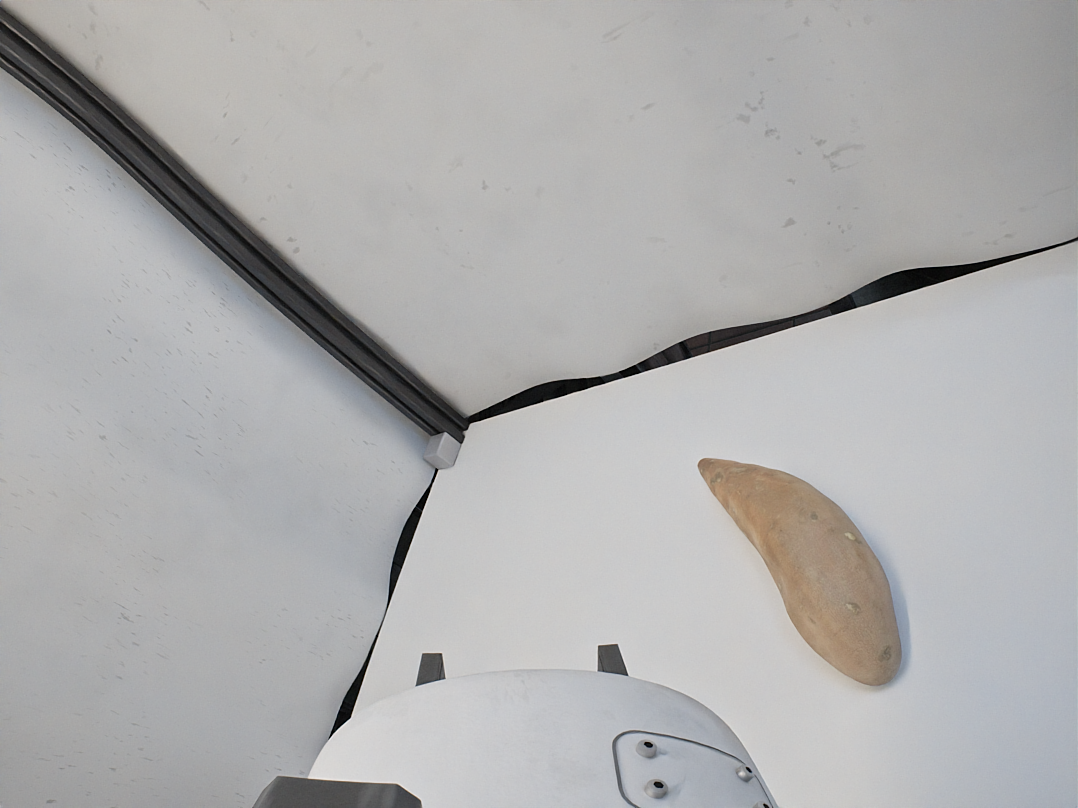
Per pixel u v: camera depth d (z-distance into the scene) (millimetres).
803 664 294
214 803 379
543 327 552
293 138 446
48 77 370
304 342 586
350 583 546
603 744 66
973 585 253
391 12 342
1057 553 232
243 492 492
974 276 362
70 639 344
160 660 394
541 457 563
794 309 460
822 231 402
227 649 445
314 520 550
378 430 623
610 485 484
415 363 641
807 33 297
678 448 461
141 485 409
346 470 597
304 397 564
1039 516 248
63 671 331
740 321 496
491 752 64
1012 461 275
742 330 1549
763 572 349
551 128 400
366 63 370
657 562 406
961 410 317
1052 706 201
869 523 320
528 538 505
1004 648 224
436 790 58
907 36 267
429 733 69
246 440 518
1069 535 232
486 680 82
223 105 424
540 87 374
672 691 85
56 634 338
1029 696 207
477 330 595
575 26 325
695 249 449
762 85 332
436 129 408
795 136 354
